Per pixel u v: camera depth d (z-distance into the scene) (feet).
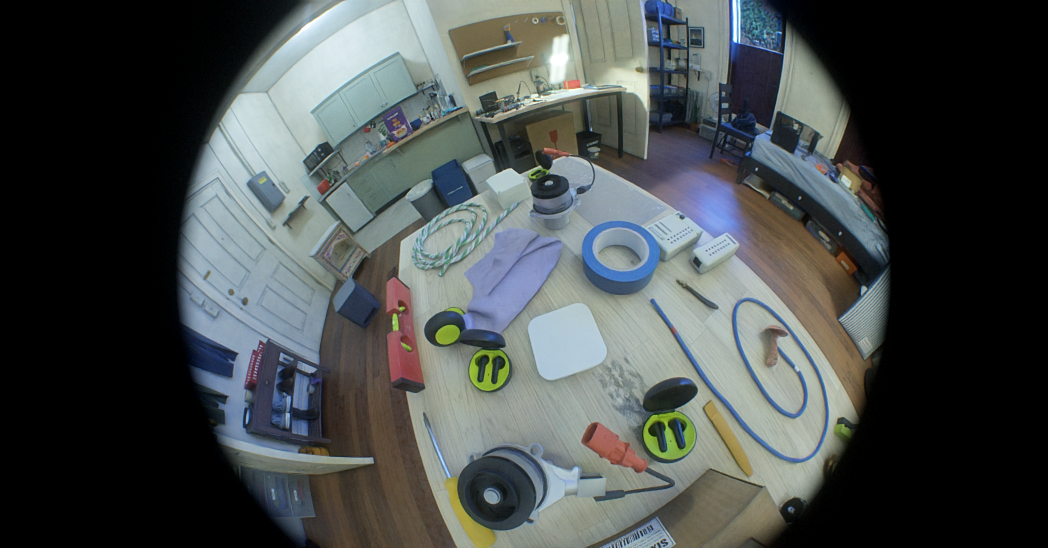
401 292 1.159
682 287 0.845
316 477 1.889
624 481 0.465
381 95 6.020
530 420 0.689
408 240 1.711
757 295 0.675
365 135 7.463
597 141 6.615
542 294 1.025
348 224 8.518
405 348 0.928
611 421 0.617
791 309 2.079
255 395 1.327
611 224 1.024
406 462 2.366
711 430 0.464
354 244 6.240
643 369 0.698
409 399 0.828
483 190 5.726
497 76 4.661
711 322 0.705
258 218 2.970
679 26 4.039
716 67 4.323
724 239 0.824
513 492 0.332
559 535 0.376
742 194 4.097
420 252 1.529
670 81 6.469
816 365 0.339
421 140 5.018
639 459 0.317
